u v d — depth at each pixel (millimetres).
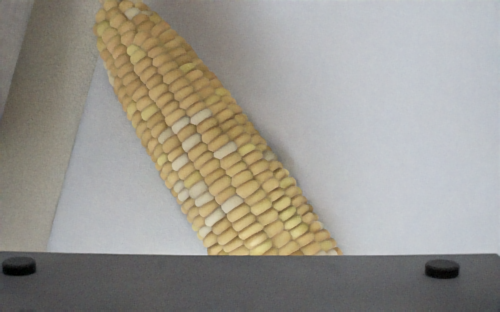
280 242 329
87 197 377
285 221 334
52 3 393
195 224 343
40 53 389
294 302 123
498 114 384
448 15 391
